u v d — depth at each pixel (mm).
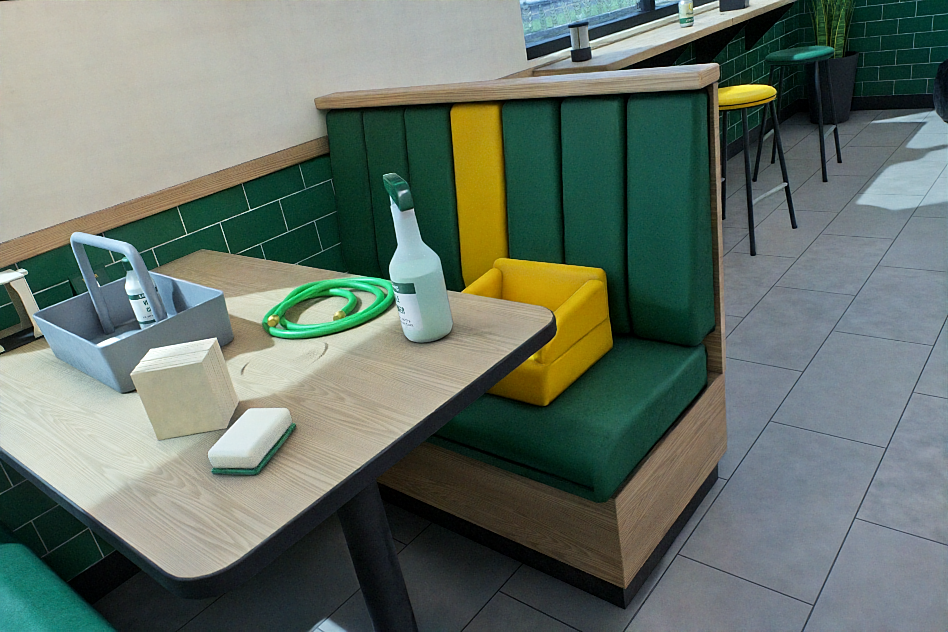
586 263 1684
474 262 1913
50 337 1337
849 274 2830
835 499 1744
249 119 1997
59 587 1254
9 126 1563
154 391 1004
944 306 2485
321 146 2172
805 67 5291
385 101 1938
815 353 2351
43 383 1293
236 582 775
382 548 1206
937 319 2415
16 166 1584
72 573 1797
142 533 844
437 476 1745
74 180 1678
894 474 1787
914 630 1393
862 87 5112
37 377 1323
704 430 1684
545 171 1689
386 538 1211
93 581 1840
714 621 1488
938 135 4310
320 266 2246
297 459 931
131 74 1741
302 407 1053
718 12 3868
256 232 2056
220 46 1902
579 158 1620
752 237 3130
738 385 2258
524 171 1728
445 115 1848
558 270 1636
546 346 1430
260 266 1707
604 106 1547
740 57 4497
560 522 1516
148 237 1821
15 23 1544
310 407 1049
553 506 1508
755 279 2933
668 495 1575
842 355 2314
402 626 1276
